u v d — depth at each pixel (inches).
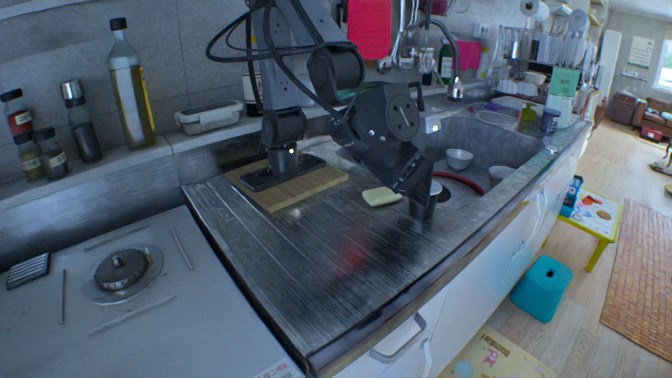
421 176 17.59
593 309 48.32
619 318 44.94
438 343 26.07
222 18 25.20
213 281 17.04
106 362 11.61
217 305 15.47
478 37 51.62
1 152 16.96
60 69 18.17
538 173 27.35
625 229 69.99
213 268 18.01
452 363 42.38
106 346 12.39
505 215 20.96
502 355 42.57
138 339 13.05
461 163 43.71
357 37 22.15
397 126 13.61
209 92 27.52
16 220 16.73
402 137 13.78
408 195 18.20
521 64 73.76
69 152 20.98
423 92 41.80
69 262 17.51
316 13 16.30
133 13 20.17
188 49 24.51
